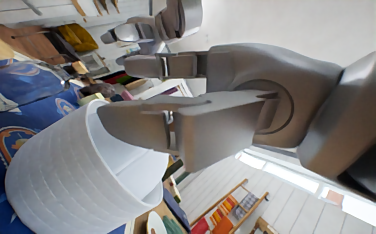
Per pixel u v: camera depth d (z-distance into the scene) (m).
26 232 0.084
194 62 0.098
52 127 0.115
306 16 1.032
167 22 0.195
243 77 0.062
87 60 2.839
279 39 1.274
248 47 0.060
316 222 1.128
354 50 0.922
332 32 0.963
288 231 1.166
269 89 0.055
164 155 0.172
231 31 1.679
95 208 0.096
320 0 0.929
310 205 1.259
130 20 0.221
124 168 0.120
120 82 2.900
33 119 0.141
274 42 1.326
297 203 1.328
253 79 0.058
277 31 1.252
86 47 2.575
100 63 2.648
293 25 1.128
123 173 0.119
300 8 1.036
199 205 1.924
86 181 0.092
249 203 1.504
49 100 0.184
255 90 0.054
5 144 0.103
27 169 0.090
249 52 0.059
